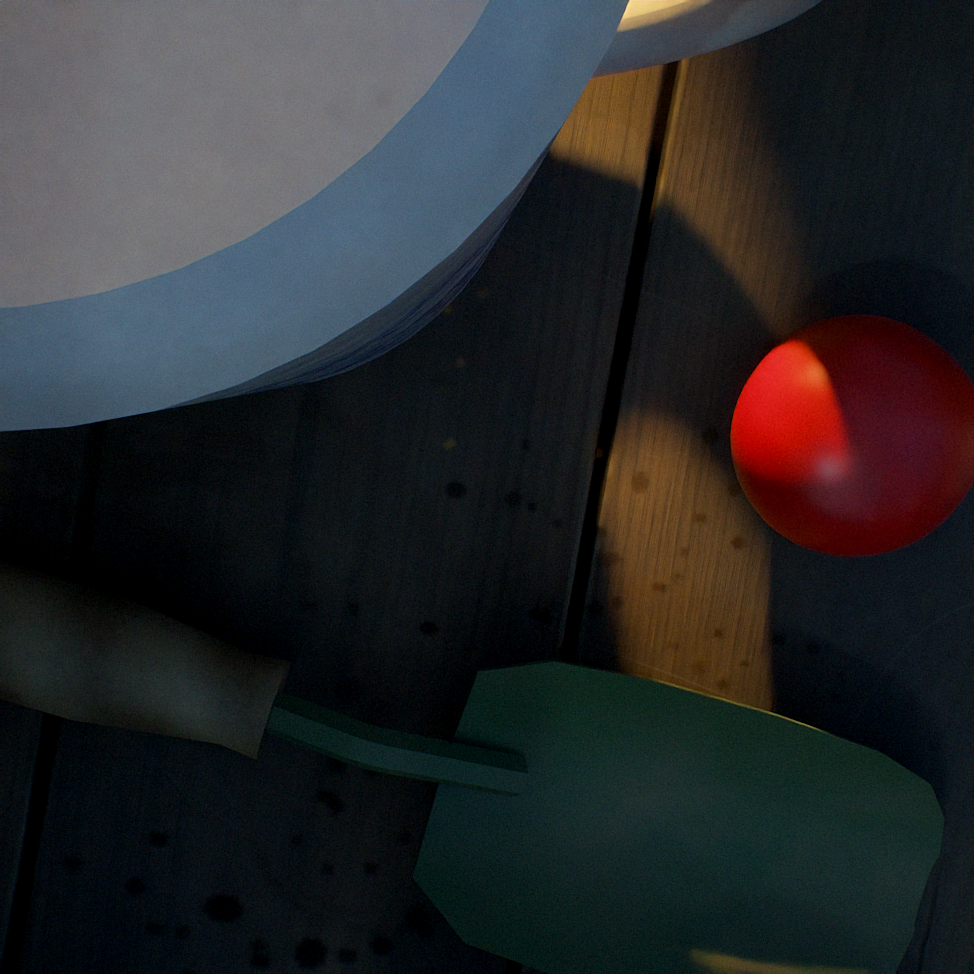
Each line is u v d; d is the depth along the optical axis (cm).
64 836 36.3
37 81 13.2
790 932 36.2
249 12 13.2
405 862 36.7
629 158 35.4
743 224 35.7
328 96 13.3
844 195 35.7
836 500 31.4
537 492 36.0
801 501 31.7
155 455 35.6
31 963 36.5
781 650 36.7
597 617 36.4
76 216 13.3
